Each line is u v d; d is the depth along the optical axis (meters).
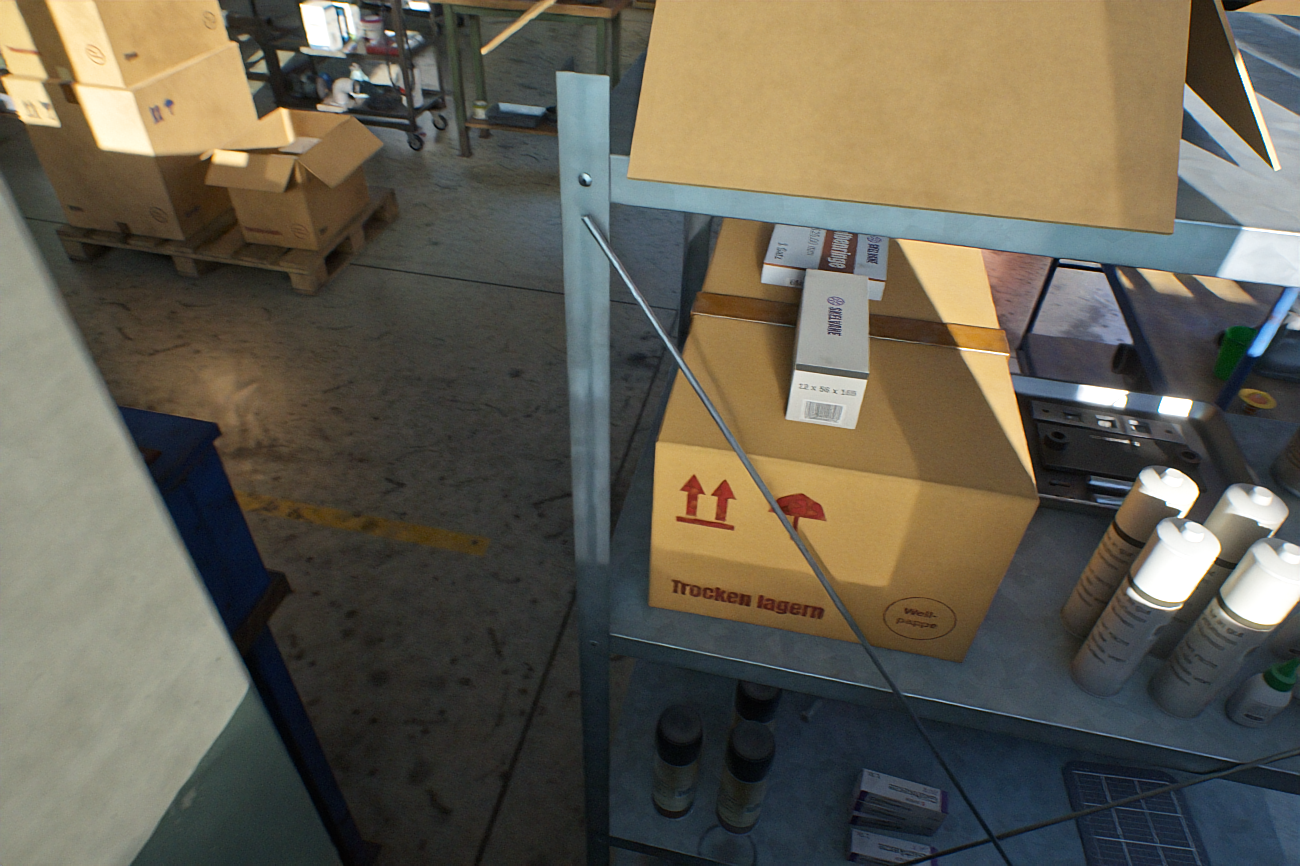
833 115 0.461
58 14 3.005
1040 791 1.253
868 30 0.466
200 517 1.016
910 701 0.834
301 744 1.394
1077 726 0.806
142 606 0.444
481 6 4.086
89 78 3.144
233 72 3.640
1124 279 2.163
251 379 3.011
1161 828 1.212
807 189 0.456
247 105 3.764
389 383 3.016
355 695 2.036
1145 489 0.762
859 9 0.468
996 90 0.453
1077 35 0.453
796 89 0.465
